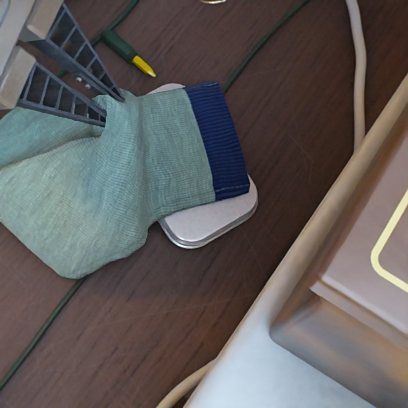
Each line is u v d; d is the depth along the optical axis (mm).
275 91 474
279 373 212
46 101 371
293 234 448
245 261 440
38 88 362
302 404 210
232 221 427
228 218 427
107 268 430
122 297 426
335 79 481
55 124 440
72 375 411
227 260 439
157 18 481
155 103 435
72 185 397
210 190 423
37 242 407
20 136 437
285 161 461
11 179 411
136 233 393
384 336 156
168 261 435
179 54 475
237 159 430
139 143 390
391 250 149
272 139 464
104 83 396
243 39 483
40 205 404
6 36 329
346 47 489
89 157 391
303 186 457
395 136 160
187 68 473
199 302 430
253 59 479
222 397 208
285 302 218
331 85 479
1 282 422
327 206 229
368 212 151
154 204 418
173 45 476
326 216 228
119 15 475
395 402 193
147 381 414
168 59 473
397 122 229
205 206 428
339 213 228
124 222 389
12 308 418
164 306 427
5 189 411
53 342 415
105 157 384
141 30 477
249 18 488
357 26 483
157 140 429
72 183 397
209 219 426
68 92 373
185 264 435
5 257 426
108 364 414
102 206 389
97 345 417
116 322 422
